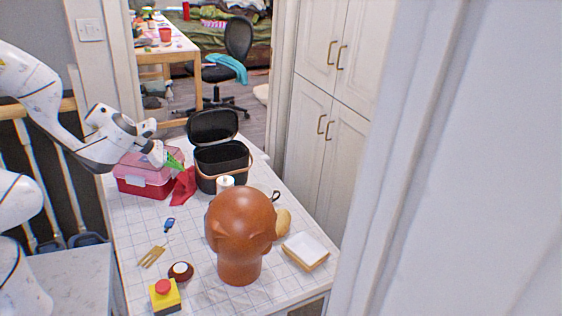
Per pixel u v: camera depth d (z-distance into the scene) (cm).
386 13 136.9
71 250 112.7
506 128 26.6
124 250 112.5
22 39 220.8
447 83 35.4
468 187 30.4
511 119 26.2
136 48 280.5
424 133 38.6
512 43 25.1
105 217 196.8
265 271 109.7
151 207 129.5
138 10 415.4
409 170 40.9
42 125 95.8
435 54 34.5
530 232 26.5
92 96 162.4
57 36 228.6
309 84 191.0
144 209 128.4
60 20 225.2
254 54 461.7
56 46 231.0
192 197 135.6
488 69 27.0
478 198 29.8
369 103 154.5
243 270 100.6
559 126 23.5
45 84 91.4
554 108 23.6
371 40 146.4
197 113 132.7
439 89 36.1
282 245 113.9
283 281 107.1
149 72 407.1
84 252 112.5
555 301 27.3
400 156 41.2
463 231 31.7
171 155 130.7
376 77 148.3
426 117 37.4
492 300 30.4
